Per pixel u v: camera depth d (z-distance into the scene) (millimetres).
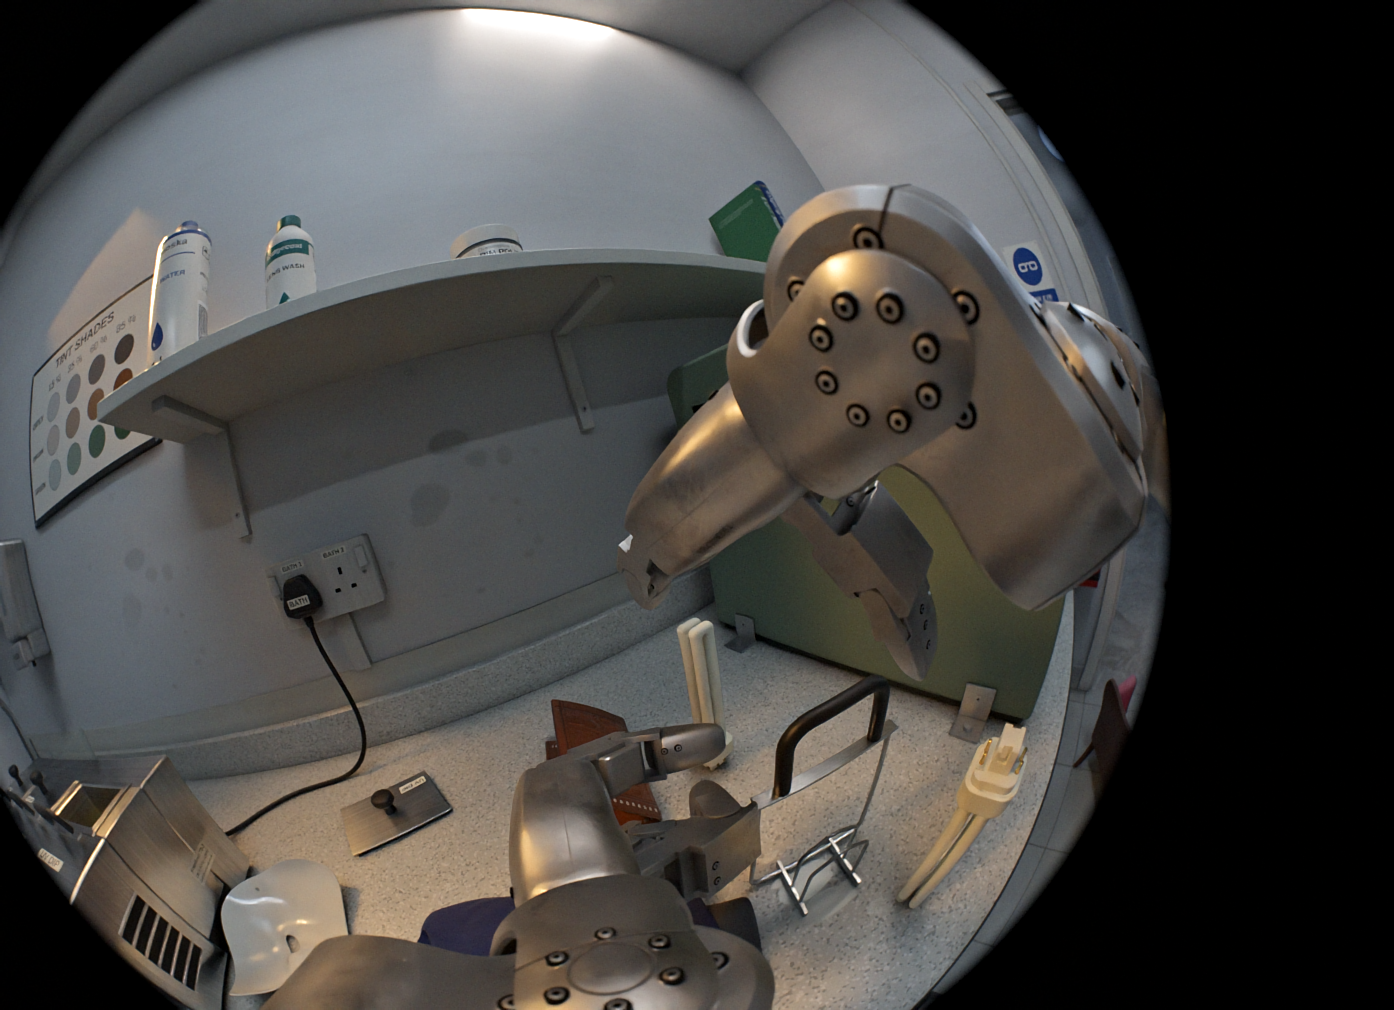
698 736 158
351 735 444
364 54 368
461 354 506
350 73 372
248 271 387
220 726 382
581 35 548
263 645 421
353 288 278
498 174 507
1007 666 133
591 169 564
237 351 259
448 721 490
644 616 587
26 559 200
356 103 397
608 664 549
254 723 405
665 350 614
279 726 410
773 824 201
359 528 469
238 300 387
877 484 93
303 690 436
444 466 504
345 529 463
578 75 549
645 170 605
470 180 492
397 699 467
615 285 422
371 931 156
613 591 585
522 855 84
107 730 274
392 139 437
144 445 337
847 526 95
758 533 420
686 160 645
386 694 474
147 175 232
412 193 463
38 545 226
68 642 255
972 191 329
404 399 483
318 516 450
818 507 98
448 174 479
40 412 209
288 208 395
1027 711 100
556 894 61
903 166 524
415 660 491
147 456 348
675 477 110
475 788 347
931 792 134
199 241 250
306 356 342
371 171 435
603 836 88
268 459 424
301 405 436
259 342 267
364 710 451
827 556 102
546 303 433
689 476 106
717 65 754
